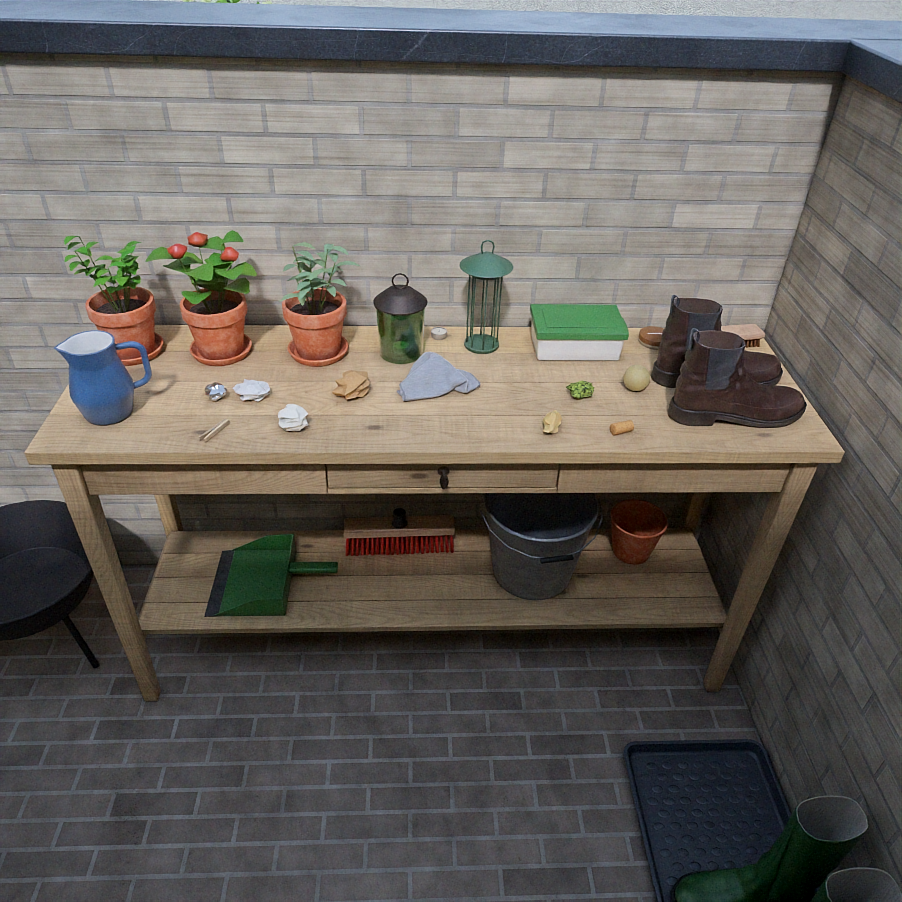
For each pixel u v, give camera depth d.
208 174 1.657
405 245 1.773
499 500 2.039
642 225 1.766
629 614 1.981
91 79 1.533
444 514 2.302
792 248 1.803
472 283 1.746
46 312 1.843
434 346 1.807
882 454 1.457
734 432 1.571
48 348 1.903
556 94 1.584
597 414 1.607
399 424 1.559
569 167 1.677
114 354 1.472
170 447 1.479
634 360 1.783
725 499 2.192
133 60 1.514
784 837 1.493
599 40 1.502
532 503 2.099
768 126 1.640
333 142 1.626
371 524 2.075
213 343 1.678
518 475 1.583
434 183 1.687
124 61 1.515
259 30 1.469
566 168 1.678
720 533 2.228
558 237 1.776
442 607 1.981
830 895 1.435
